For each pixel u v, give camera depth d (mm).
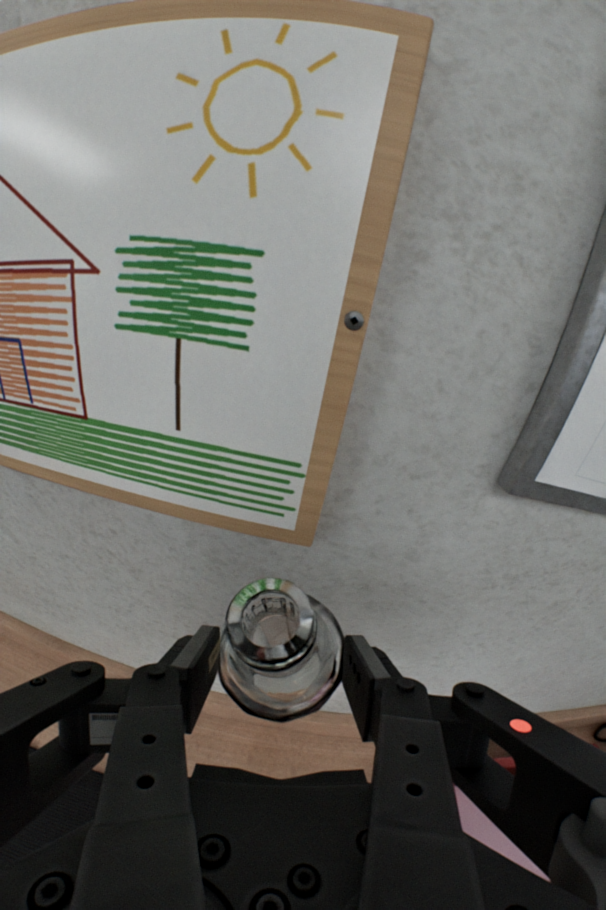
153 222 92
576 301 101
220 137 77
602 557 172
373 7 52
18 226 91
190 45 60
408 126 72
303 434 131
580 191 81
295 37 59
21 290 105
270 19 55
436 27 59
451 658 243
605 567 177
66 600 260
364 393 134
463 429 138
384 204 86
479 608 203
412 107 68
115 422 135
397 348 123
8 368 125
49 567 233
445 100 73
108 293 106
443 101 73
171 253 98
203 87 68
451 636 223
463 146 81
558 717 324
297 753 314
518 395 127
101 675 55
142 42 58
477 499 156
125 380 125
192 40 59
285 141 77
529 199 87
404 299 113
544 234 92
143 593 228
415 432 141
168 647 275
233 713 321
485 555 176
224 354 117
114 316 111
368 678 73
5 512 204
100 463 148
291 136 76
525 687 282
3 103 64
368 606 207
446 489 154
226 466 142
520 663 249
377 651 98
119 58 60
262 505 151
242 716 323
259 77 66
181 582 213
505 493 153
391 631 222
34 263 99
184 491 152
